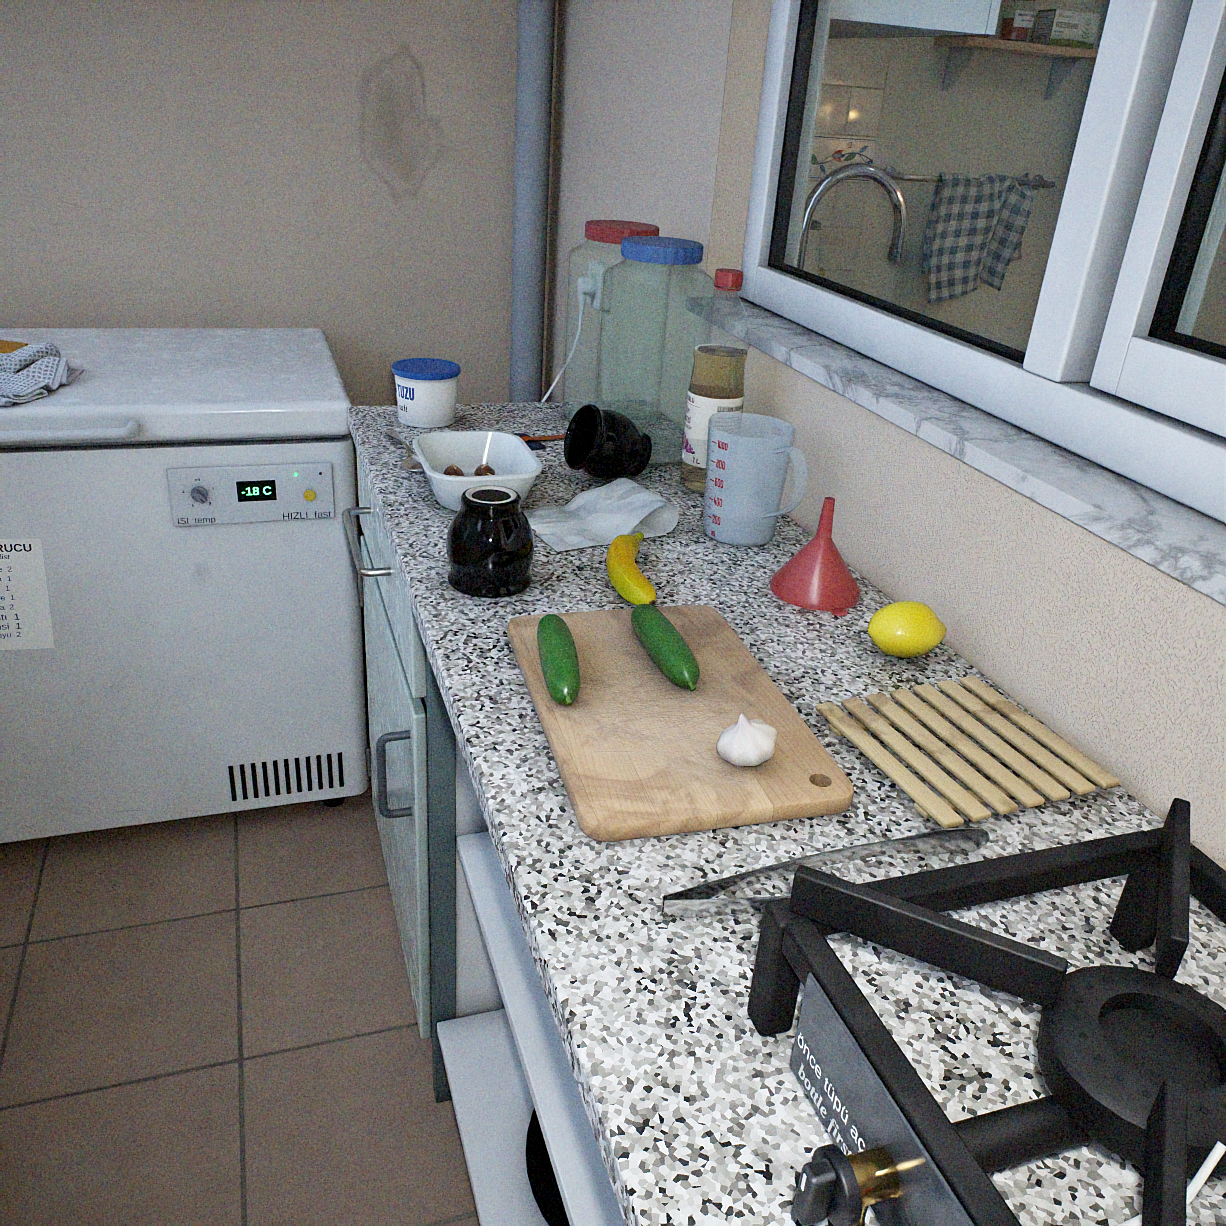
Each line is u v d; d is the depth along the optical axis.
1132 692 0.877
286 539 1.834
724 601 1.145
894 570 1.193
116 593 1.781
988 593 1.041
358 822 2.114
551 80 2.172
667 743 0.861
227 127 2.098
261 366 1.921
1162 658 0.844
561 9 2.168
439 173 2.260
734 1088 0.586
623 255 1.459
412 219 2.284
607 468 1.430
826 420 1.307
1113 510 0.860
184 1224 1.366
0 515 1.668
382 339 2.376
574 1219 0.900
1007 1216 0.432
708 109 1.550
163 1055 1.593
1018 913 0.730
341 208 2.229
